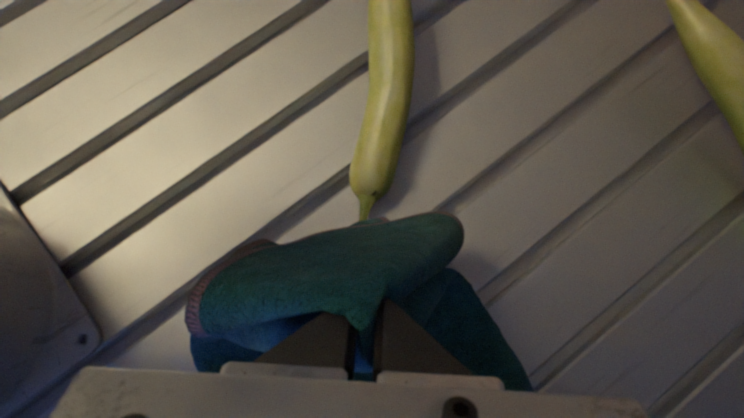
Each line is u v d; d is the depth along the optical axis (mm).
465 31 312
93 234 279
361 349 136
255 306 142
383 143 266
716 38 267
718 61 269
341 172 292
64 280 269
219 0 312
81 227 280
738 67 265
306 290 140
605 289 281
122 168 287
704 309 280
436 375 116
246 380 91
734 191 295
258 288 145
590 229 288
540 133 312
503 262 282
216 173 301
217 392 89
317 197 299
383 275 148
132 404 87
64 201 282
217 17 309
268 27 311
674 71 311
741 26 319
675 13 279
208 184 287
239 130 294
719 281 284
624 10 319
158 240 279
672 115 304
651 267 284
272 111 297
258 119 296
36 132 290
